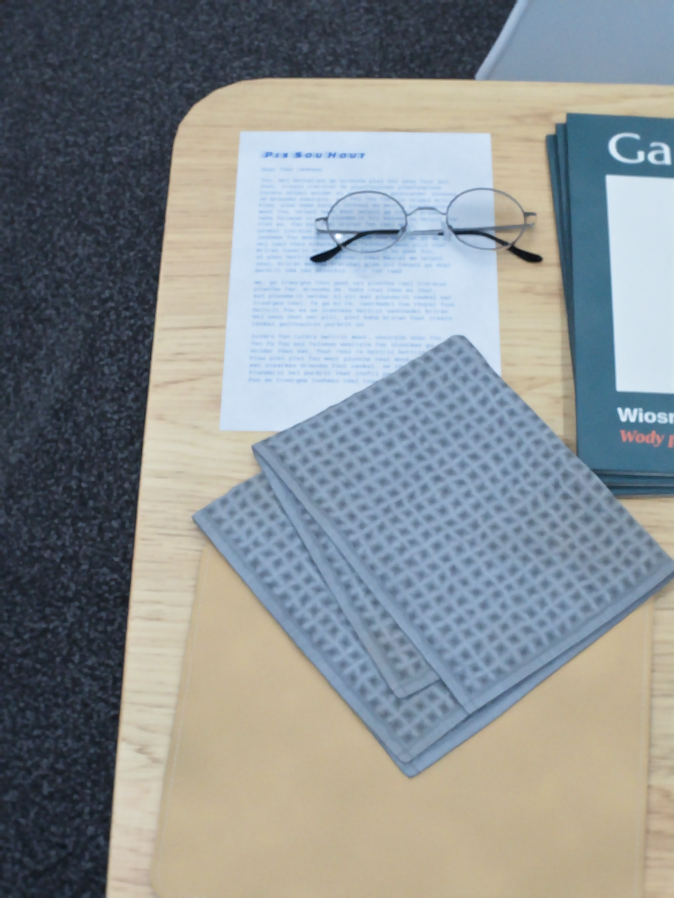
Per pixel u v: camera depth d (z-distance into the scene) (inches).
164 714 36.46
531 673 36.46
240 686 36.69
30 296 79.03
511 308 42.04
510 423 39.69
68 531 72.33
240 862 34.55
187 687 36.69
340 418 39.91
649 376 40.19
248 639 37.29
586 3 49.43
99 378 76.49
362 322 41.87
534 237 43.22
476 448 39.42
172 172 44.60
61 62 87.17
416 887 34.20
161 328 41.90
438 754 35.65
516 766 35.58
